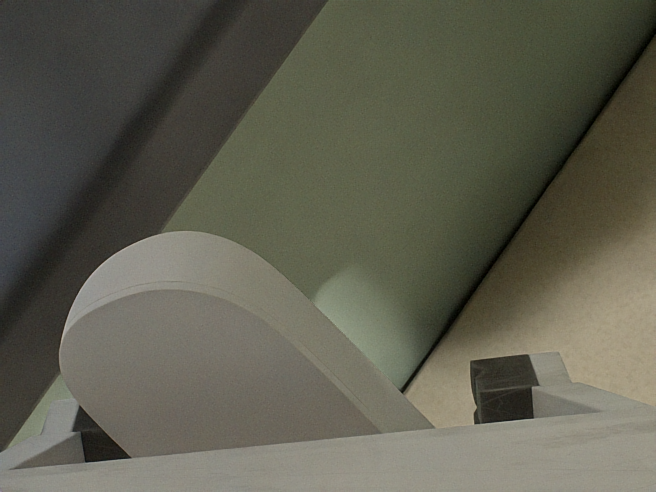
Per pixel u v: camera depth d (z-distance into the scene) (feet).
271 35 1.064
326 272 1.870
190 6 1.027
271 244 1.761
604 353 2.055
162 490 0.770
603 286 2.082
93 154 1.018
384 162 1.847
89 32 1.047
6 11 1.075
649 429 0.782
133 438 0.886
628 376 2.036
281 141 1.683
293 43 1.087
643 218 2.091
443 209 1.997
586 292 2.087
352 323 1.970
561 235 2.121
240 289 0.822
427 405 2.114
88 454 0.923
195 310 0.819
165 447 0.890
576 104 2.118
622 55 2.146
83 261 1.036
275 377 0.849
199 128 1.056
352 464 0.777
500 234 2.139
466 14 1.822
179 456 0.806
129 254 0.841
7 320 1.014
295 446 0.804
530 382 0.924
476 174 2.015
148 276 0.819
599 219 2.110
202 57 1.027
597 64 2.107
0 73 1.062
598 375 2.049
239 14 1.031
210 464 0.790
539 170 2.132
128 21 1.039
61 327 1.052
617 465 0.752
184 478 0.779
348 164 1.795
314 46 1.645
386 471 0.767
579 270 2.099
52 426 0.927
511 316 2.111
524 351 2.091
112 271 0.836
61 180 1.020
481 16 1.847
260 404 0.863
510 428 0.797
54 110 1.038
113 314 0.824
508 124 2.013
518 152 2.066
